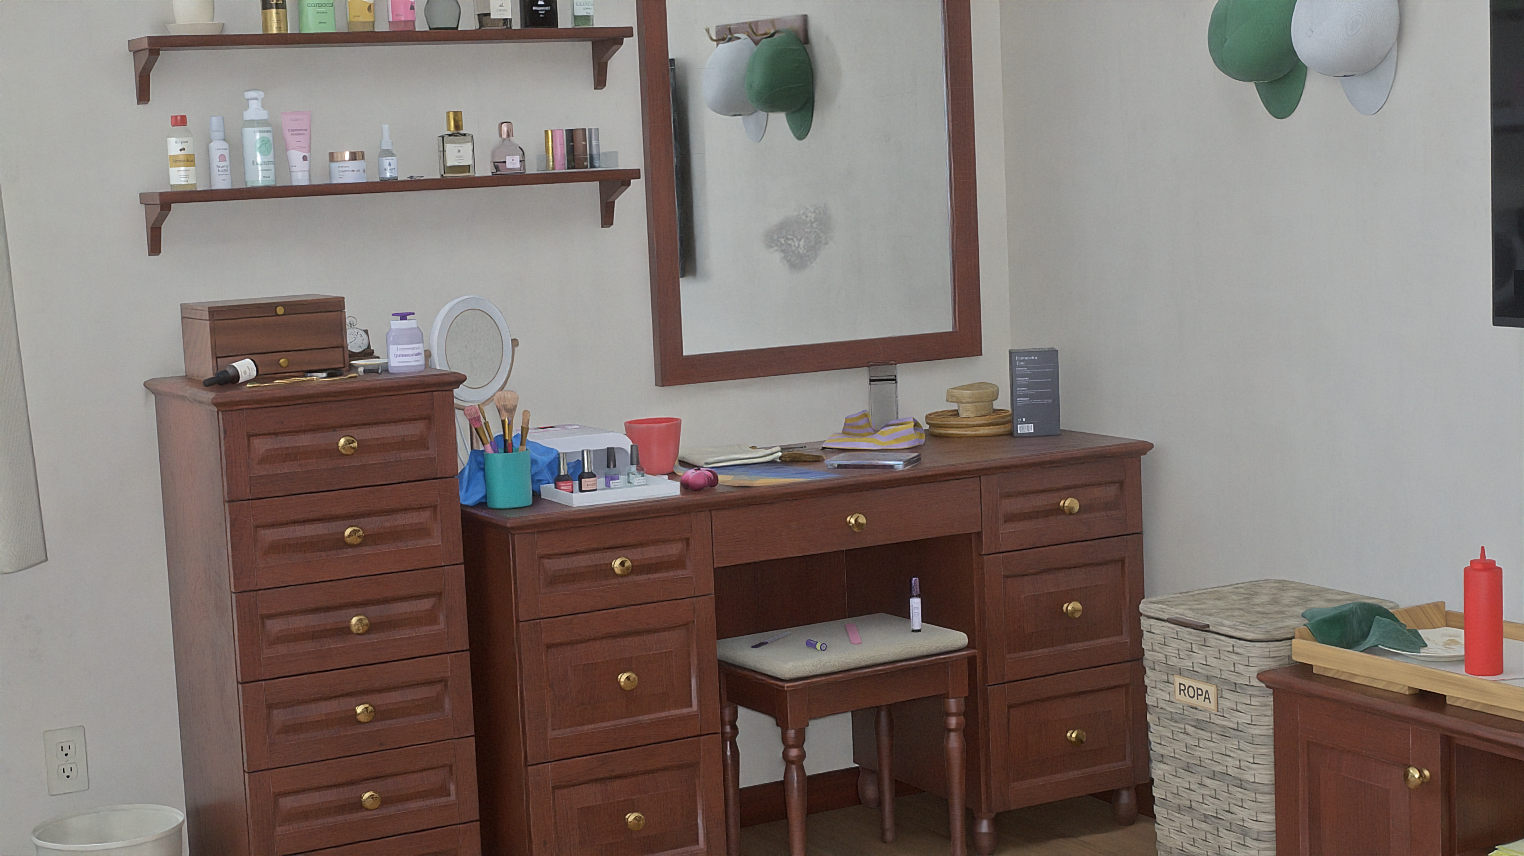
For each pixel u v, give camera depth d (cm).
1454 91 395.5
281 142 434.5
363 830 410.0
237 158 431.0
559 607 412.9
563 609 413.3
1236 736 395.7
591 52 461.8
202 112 427.3
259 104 424.0
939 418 489.0
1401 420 413.6
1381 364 416.5
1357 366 421.7
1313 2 405.6
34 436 418.1
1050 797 465.8
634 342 471.3
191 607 419.2
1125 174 473.4
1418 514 412.2
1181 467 467.0
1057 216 494.3
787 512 432.7
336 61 438.1
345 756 408.3
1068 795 467.8
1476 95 391.4
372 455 406.0
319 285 440.1
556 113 459.4
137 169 422.7
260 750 400.2
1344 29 400.9
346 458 403.9
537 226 459.5
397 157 445.1
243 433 394.3
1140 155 468.7
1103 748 471.2
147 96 420.6
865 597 491.1
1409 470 413.1
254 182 423.7
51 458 419.8
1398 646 377.1
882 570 484.2
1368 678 371.6
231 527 394.7
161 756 433.5
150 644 430.8
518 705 413.2
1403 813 363.0
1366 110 412.9
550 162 453.4
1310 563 437.3
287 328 415.7
